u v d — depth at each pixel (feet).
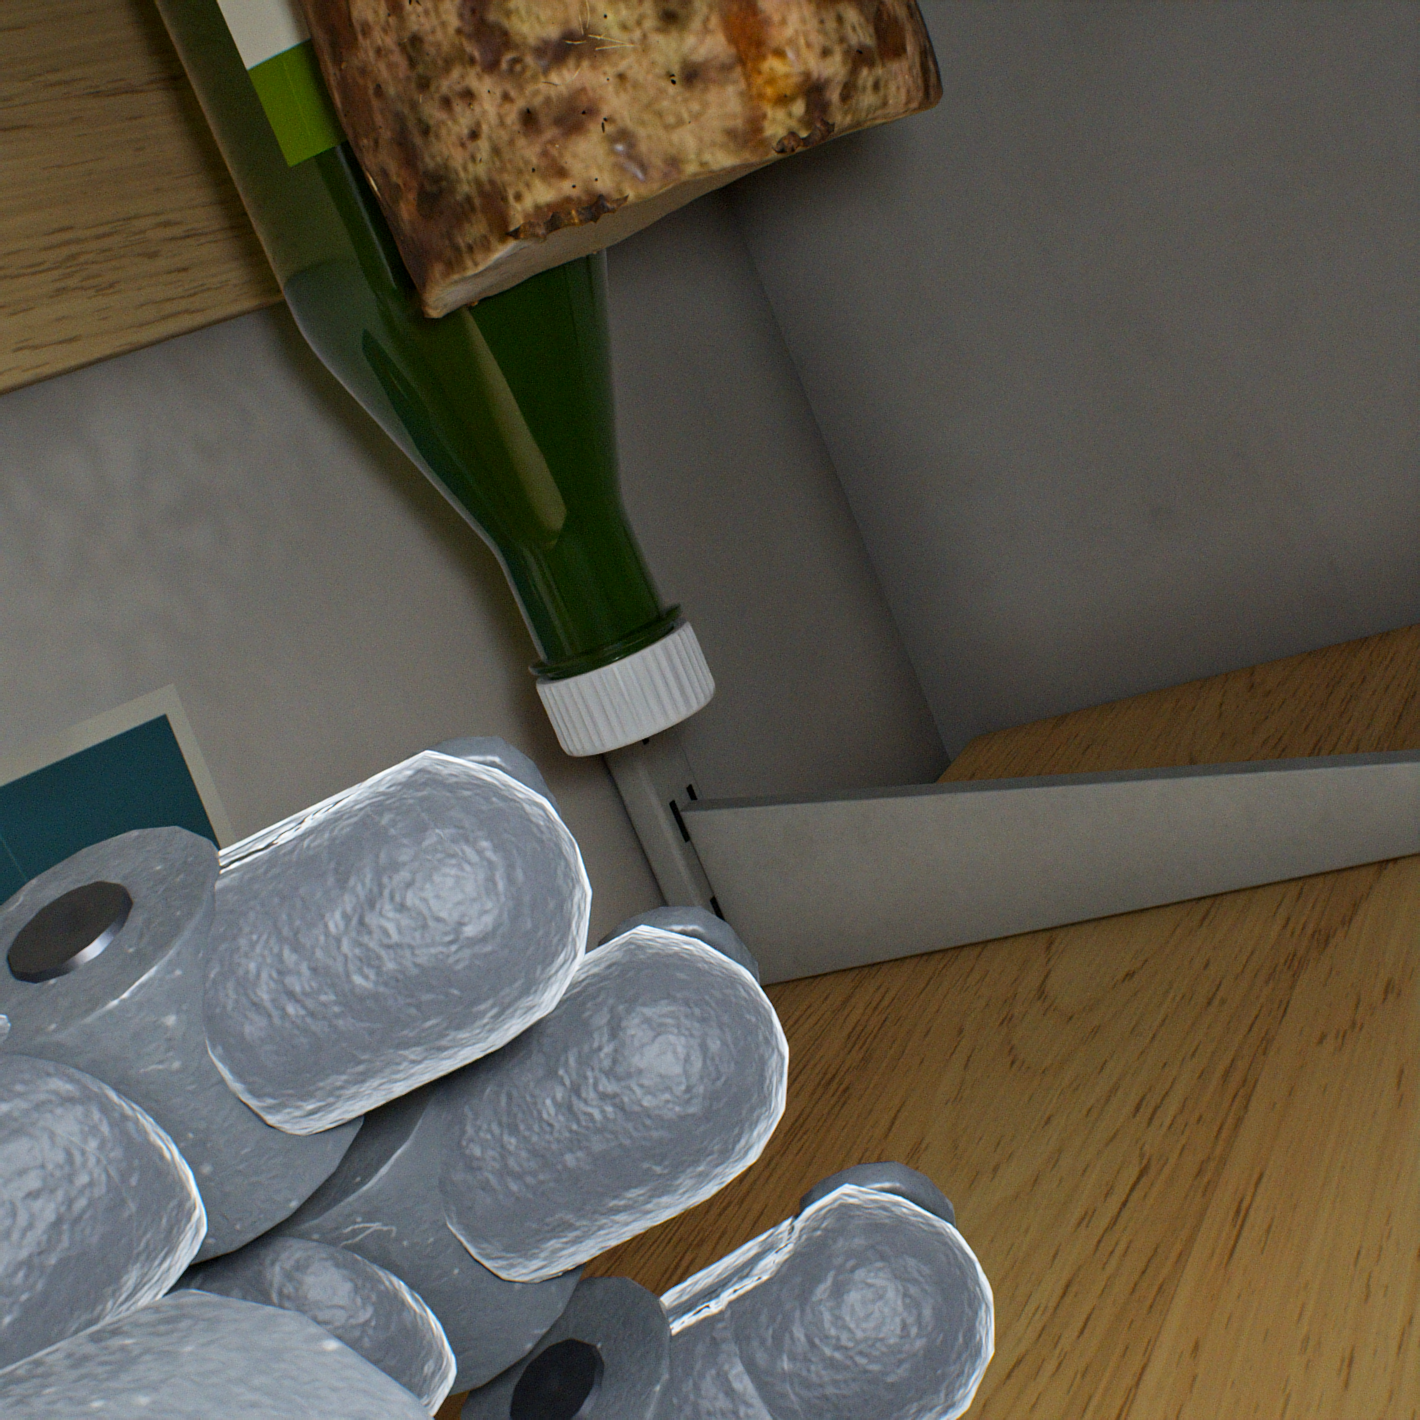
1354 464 2.403
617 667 1.346
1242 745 2.249
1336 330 2.361
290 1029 0.329
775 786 2.345
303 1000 0.329
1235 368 2.421
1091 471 2.532
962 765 2.593
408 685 1.848
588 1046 0.374
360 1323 0.368
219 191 1.724
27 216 1.538
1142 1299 1.311
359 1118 0.357
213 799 1.604
